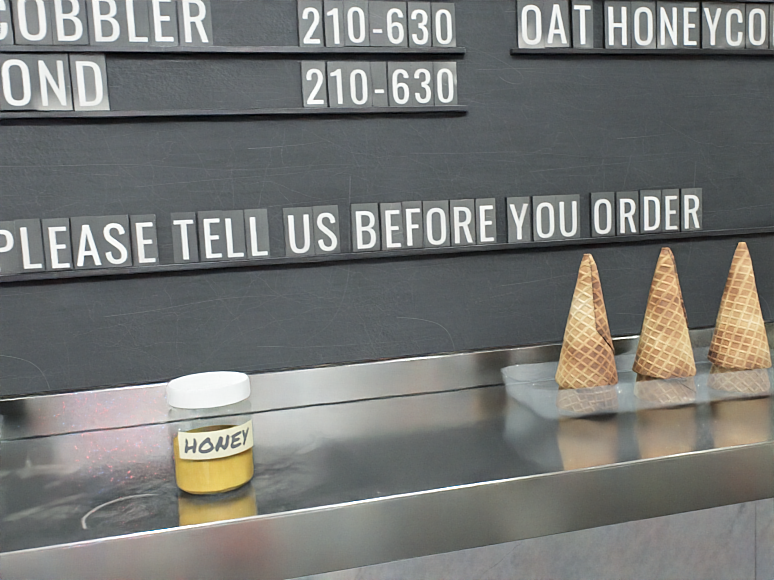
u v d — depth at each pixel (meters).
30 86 0.751
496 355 0.905
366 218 0.850
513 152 0.892
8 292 0.769
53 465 0.685
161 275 0.805
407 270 0.873
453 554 0.907
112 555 0.522
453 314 0.893
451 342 0.896
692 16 0.929
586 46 0.897
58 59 0.755
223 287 0.822
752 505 1.012
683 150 0.950
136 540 0.525
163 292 0.807
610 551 0.962
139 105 0.783
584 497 0.612
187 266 0.802
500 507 0.594
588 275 0.755
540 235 0.906
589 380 0.750
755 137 0.975
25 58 0.747
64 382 0.790
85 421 0.793
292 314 0.844
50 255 0.770
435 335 0.890
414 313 0.880
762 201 0.986
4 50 0.739
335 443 0.709
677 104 0.941
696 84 0.945
